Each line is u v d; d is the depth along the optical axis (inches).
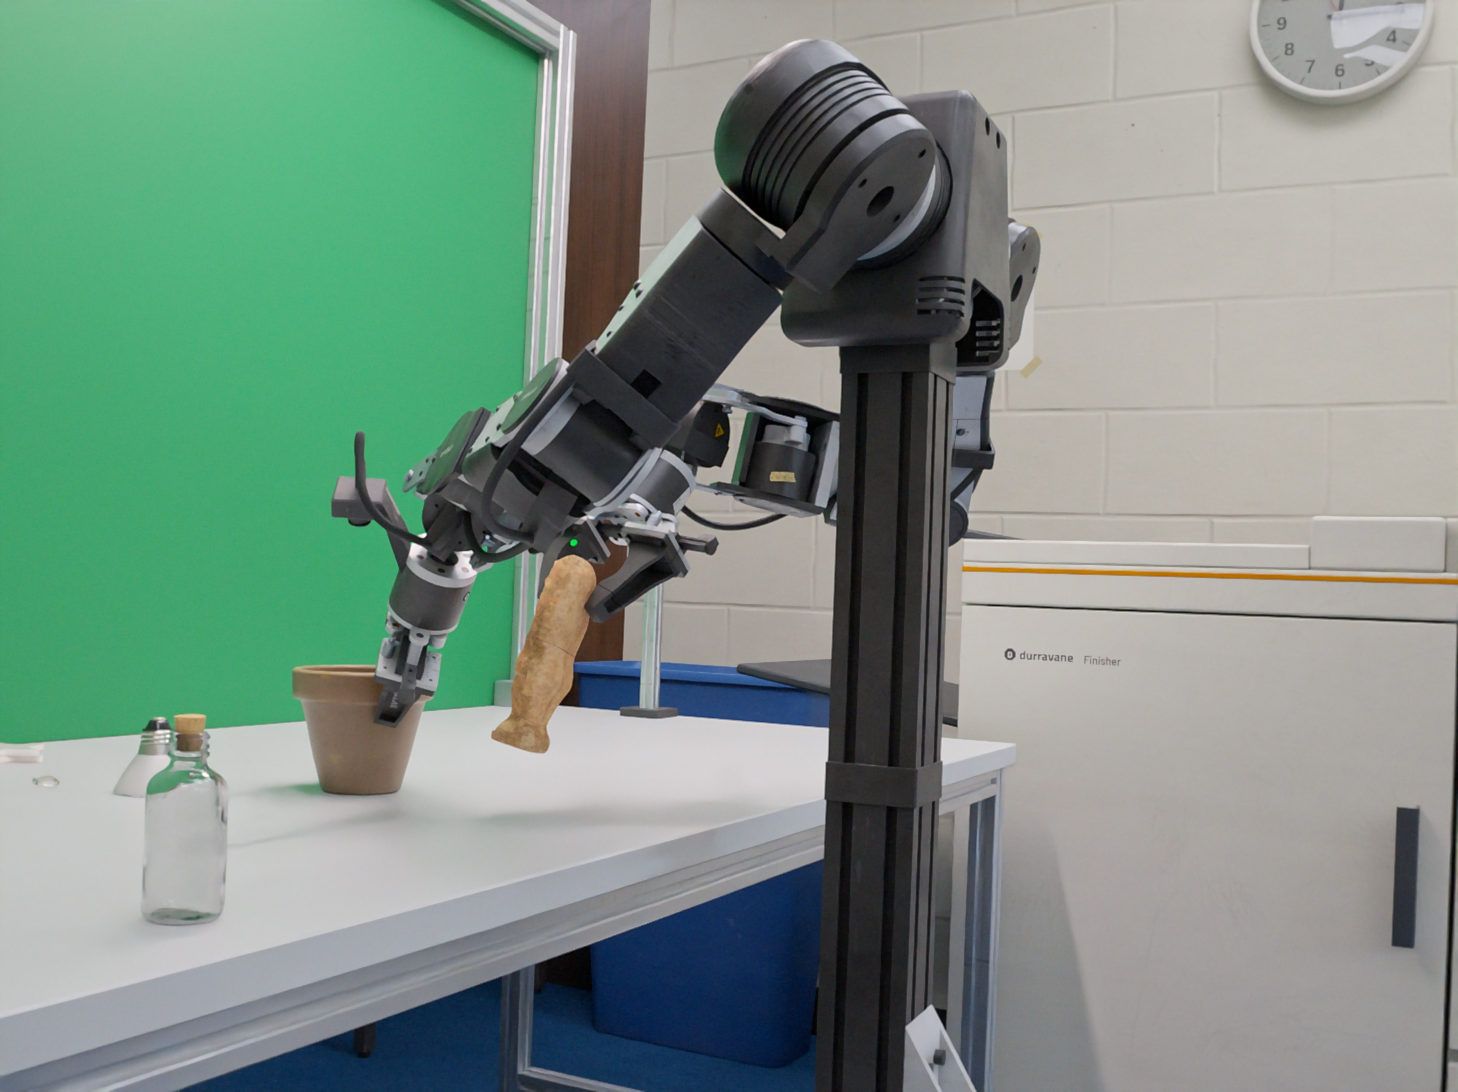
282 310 65.91
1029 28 113.48
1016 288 43.46
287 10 65.64
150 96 58.83
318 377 68.12
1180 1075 69.11
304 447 67.38
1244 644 68.77
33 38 53.77
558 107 82.83
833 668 37.16
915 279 34.94
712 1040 111.20
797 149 30.89
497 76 80.14
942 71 116.83
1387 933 65.07
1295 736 67.45
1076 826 72.18
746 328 32.63
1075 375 110.44
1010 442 112.65
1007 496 112.55
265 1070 103.38
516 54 81.69
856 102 30.97
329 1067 104.77
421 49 74.23
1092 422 109.64
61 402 55.41
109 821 38.29
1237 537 104.16
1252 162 104.85
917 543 36.41
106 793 43.07
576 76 134.24
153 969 24.17
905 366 36.70
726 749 63.00
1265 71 103.14
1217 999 68.49
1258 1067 67.42
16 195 53.37
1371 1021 65.18
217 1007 25.12
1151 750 70.61
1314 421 102.00
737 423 124.27
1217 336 105.50
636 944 114.40
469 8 77.19
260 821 39.47
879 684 36.64
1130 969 70.53
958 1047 74.49
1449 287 98.13
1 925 26.55
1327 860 66.48
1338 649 66.74
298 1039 27.48
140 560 59.00
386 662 42.19
